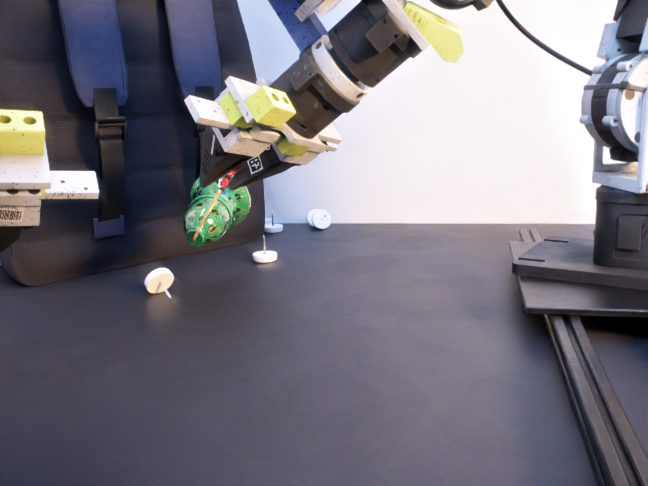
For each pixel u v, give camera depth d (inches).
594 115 21.16
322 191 38.37
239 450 13.71
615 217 20.97
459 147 36.05
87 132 27.64
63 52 26.53
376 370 17.47
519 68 34.43
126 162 28.98
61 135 26.96
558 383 16.24
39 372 18.25
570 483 12.08
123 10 27.88
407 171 36.99
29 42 25.63
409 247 31.65
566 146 34.80
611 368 16.99
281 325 21.30
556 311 18.84
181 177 30.98
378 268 27.96
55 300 25.16
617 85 19.78
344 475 12.64
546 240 25.88
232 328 21.20
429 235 34.20
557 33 33.64
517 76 34.55
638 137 19.89
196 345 19.83
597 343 18.71
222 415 15.28
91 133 27.75
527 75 34.43
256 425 14.74
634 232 20.70
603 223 21.30
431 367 17.51
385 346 19.13
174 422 15.04
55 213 27.25
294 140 20.29
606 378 14.60
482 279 25.66
